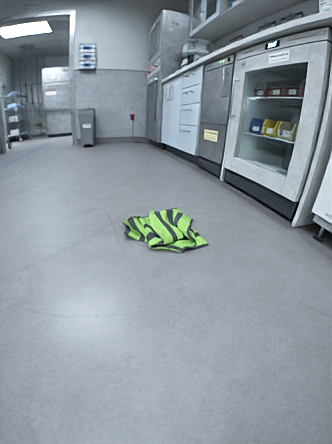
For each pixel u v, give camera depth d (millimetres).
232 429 195
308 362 274
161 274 502
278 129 862
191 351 320
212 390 254
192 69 1374
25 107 4643
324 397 206
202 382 267
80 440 173
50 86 4103
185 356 311
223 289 460
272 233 712
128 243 616
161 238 588
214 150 1320
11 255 516
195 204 919
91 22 1993
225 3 1162
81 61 2235
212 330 359
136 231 667
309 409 196
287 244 645
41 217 738
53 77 4029
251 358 300
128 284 464
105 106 2756
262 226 759
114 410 221
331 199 558
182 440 186
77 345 313
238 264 545
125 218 762
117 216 774
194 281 483
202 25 1506
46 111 4511
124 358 302
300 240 673
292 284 468
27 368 254
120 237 644
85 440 175
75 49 2158
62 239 613
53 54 4378
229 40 1608
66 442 166
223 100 1111
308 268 525
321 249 619
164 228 633
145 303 417
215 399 240
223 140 1198
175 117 1878
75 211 798
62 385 243
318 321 354
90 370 275
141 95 2819
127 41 2300
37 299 393
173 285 469
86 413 211
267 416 204
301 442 153
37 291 414
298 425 179
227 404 231
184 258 564
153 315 390
